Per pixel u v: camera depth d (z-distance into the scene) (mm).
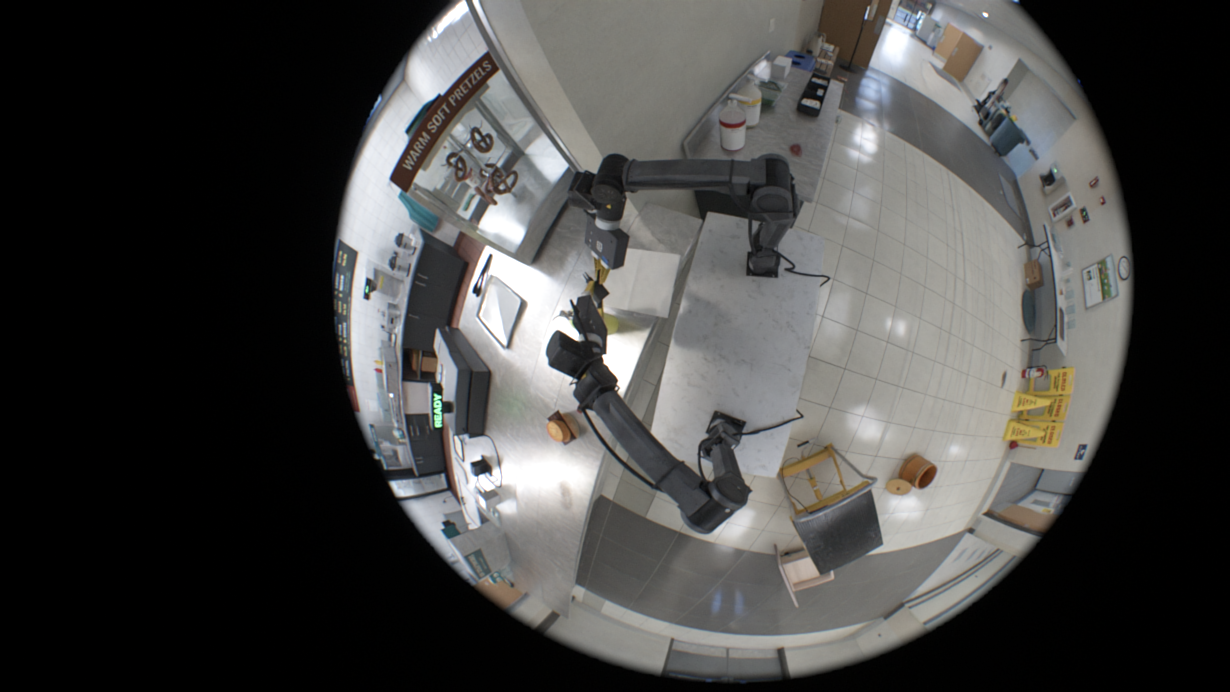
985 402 1431
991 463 1163
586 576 864
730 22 665
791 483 1386
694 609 811
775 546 1144
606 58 355
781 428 643
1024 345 1546
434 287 1281
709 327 723
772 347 708
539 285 794
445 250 1428
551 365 325
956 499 1111
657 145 775
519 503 503
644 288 791
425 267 1098
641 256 819
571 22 199
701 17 509
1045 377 973
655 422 646
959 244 1891
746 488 286
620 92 474
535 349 728
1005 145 2085
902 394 1541
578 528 514
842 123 2270
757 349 707
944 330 1665
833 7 1895
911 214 1959
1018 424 1098
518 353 720
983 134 2671
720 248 787
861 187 2019
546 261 820
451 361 501
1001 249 1900
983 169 2292
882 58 3120
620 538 1171
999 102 1805
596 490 1209
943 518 1049
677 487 249
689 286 755
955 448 1335
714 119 1019
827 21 2238
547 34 178
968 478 1177
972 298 1735
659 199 977
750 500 1349
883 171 2090
